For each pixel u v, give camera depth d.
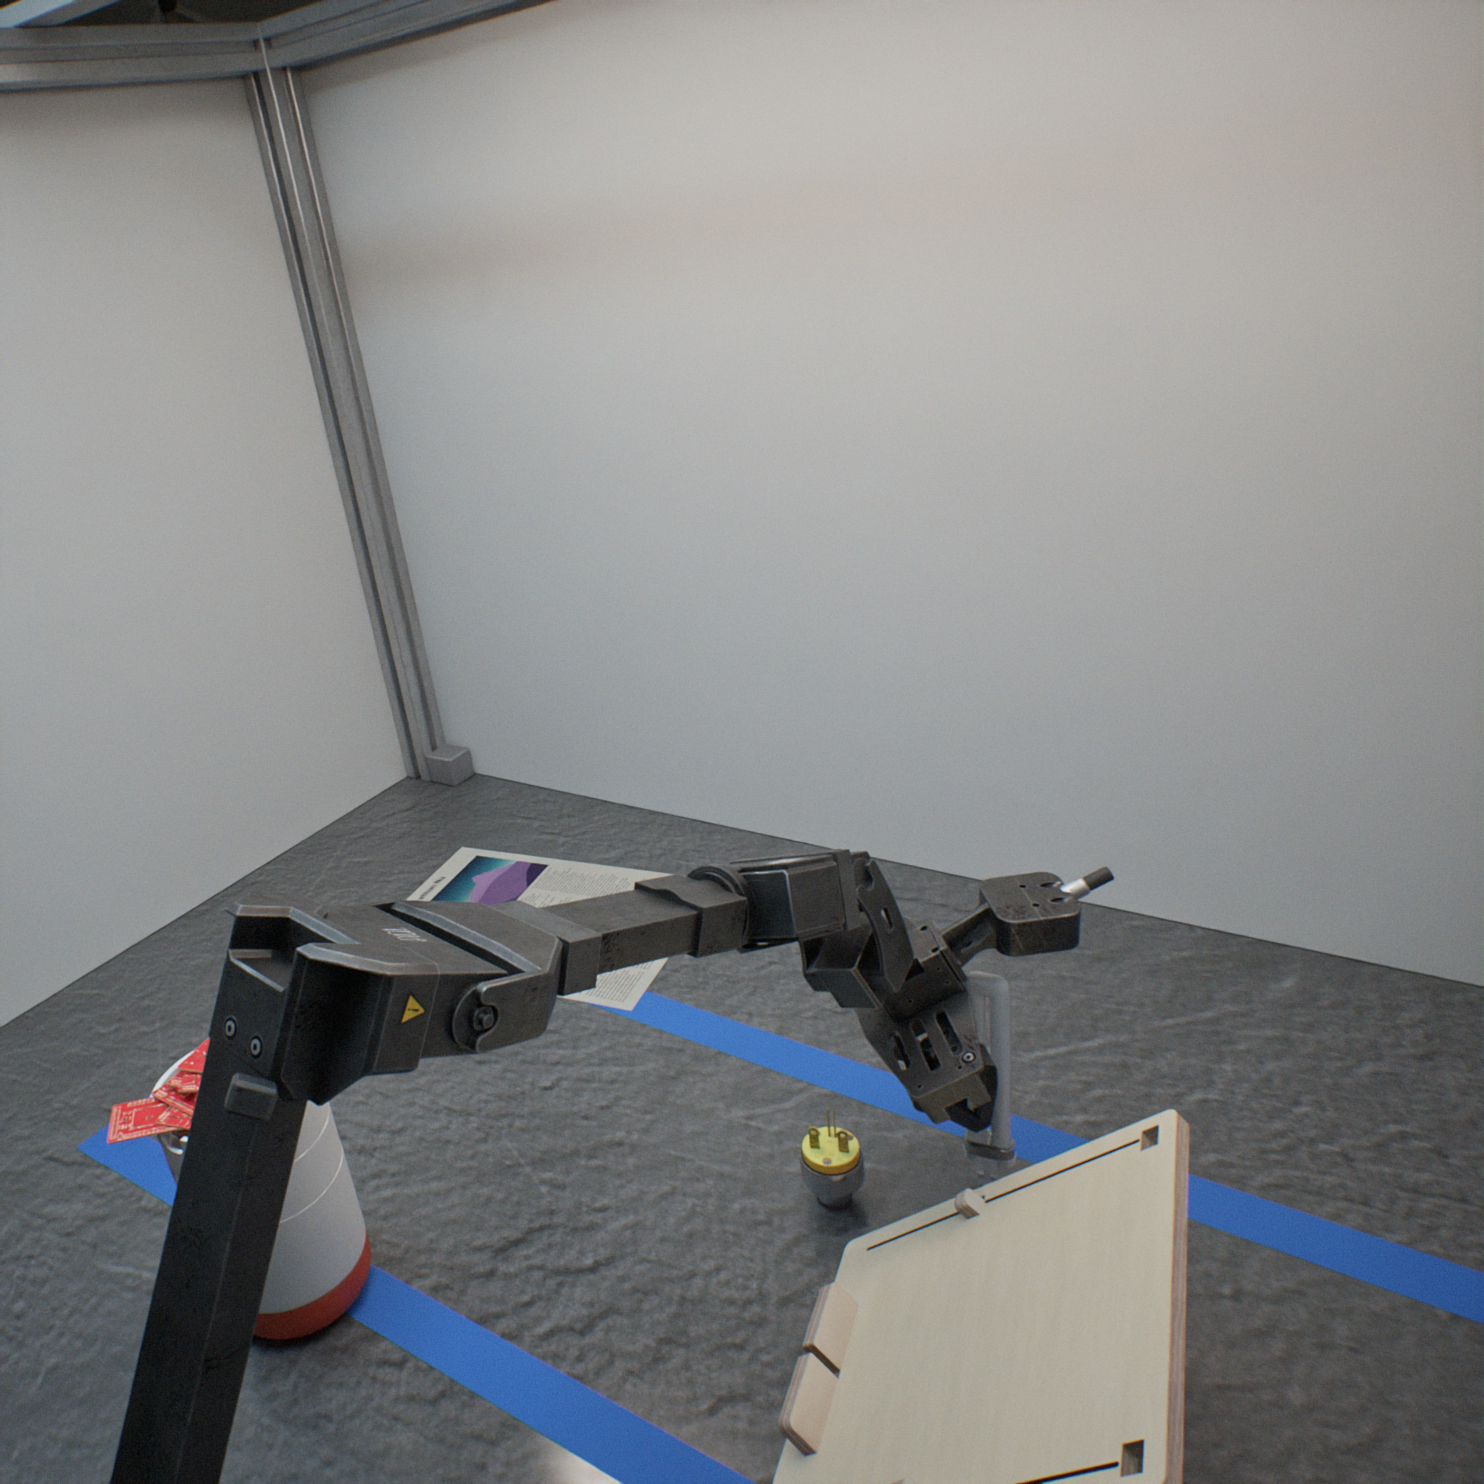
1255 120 0.765
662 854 1.258
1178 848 0.998
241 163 1.218
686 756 1.282
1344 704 0.877
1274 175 0.771
